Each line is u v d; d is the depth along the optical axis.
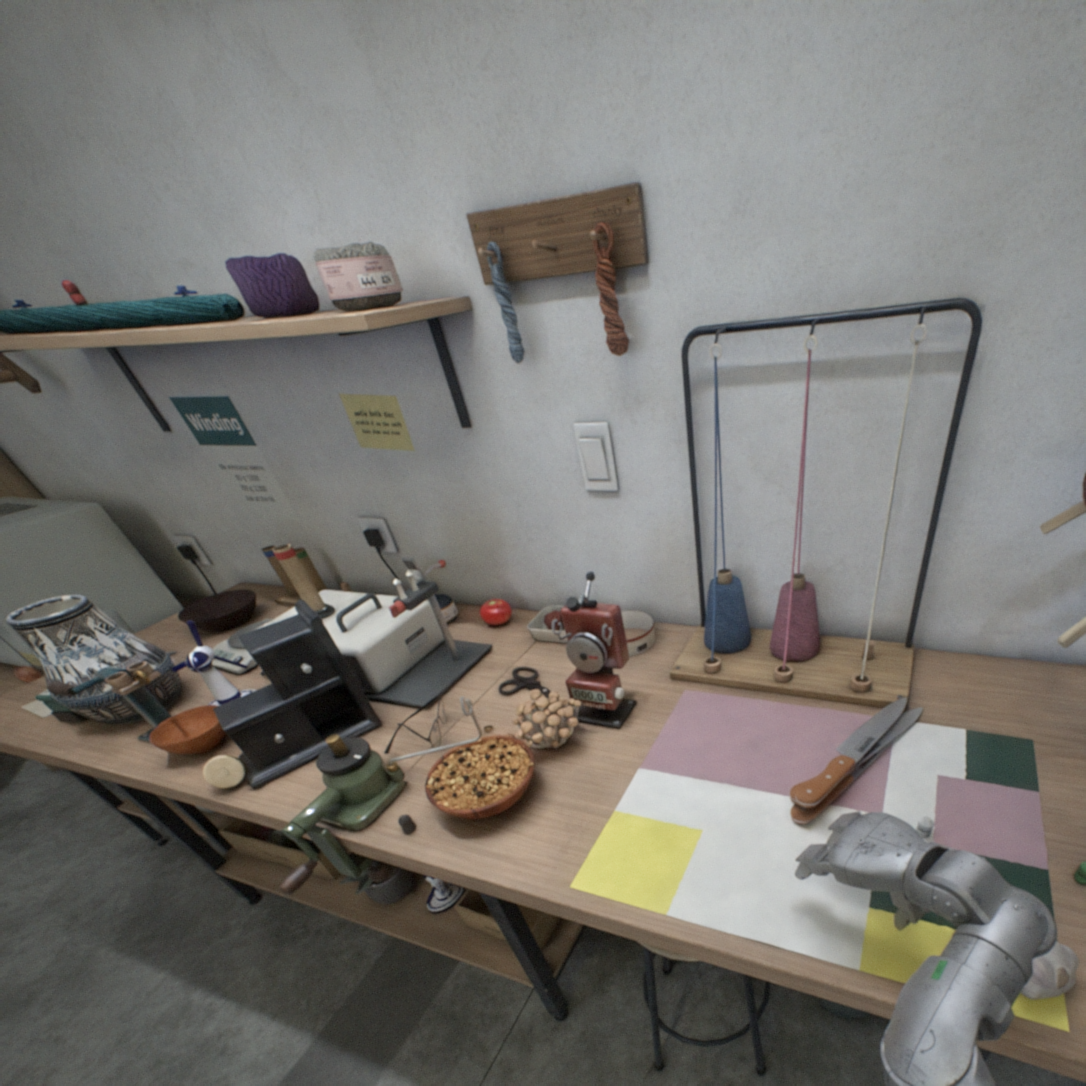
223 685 1.147
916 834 0.542
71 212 1.139
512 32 0.745
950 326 0.763
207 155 0.977
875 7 0.632
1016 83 0.629
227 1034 1.570
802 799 0.743
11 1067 1.586
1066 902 0.661
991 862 0.709
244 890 1.848
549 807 0.868
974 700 0.945
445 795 0.833
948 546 0.941
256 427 1.315
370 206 0.929
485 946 1.454
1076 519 0.853
